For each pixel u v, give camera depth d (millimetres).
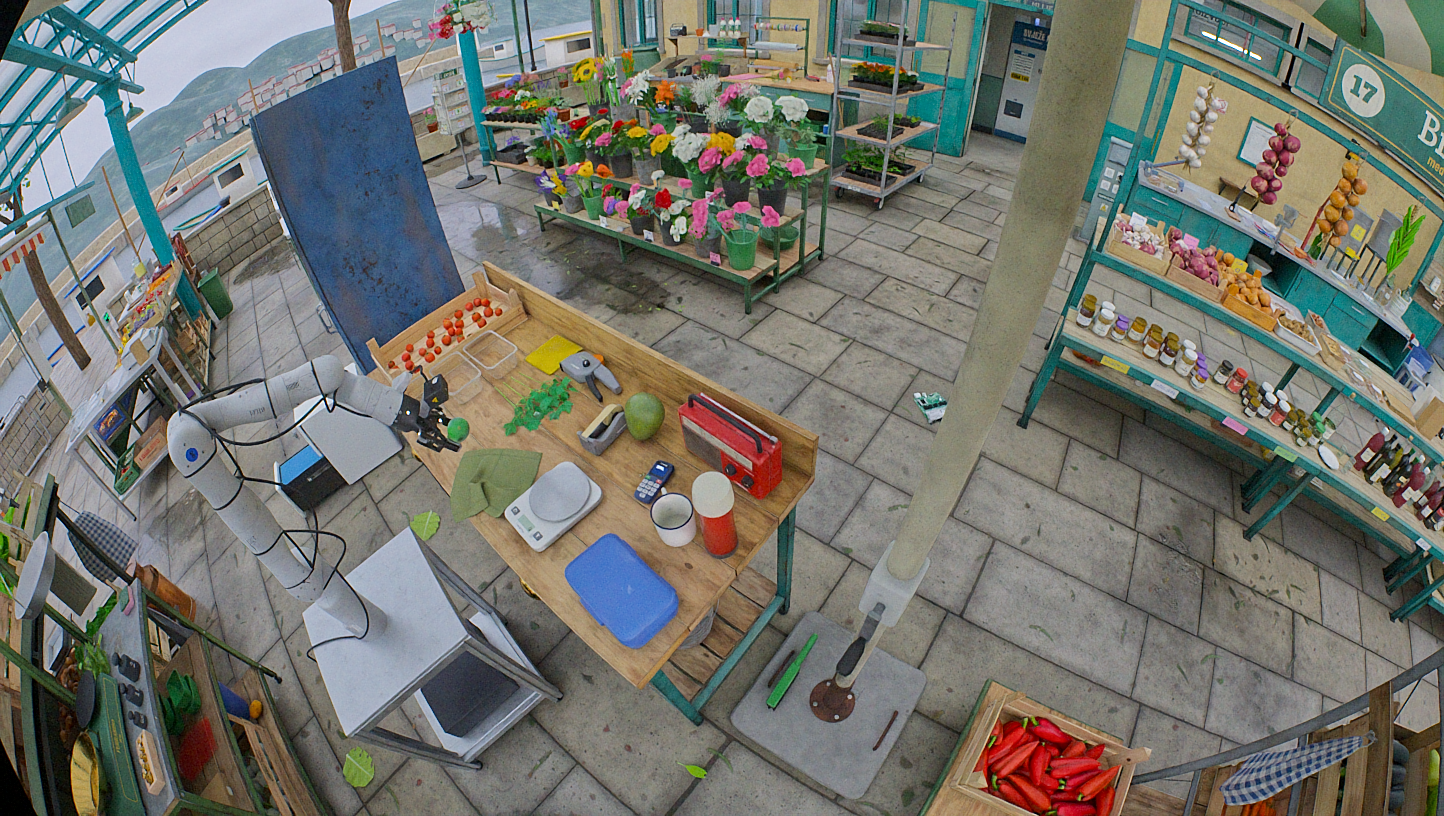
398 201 1197
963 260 3686
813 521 1999
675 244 3097
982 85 6682
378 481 1949
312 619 846
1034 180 276
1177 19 3275
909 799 1234
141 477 1376
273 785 676
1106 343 1961
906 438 2343
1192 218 3182
